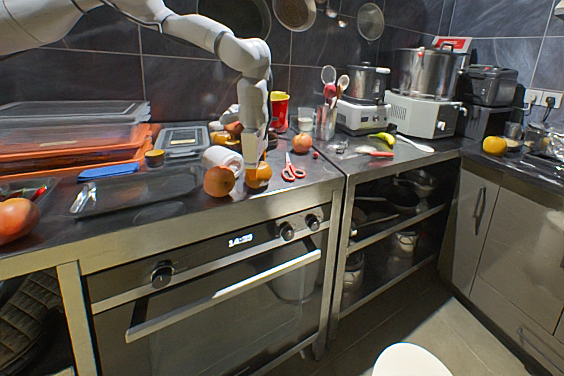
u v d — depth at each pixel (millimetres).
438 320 1158
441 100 1224
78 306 465
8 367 457
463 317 1184
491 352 1047
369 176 846
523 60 1429
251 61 490
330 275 862
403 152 1040
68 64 774
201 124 1016
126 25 827
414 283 1343
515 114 1474
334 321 961
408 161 955
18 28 433
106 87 838
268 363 802
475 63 1672
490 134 1404
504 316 1045
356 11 1329
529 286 961
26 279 599
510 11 1479
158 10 561
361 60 1432
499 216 1049
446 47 1545
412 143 1156
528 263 962
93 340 501
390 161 930
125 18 822
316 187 723
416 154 1032
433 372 628
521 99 1445
